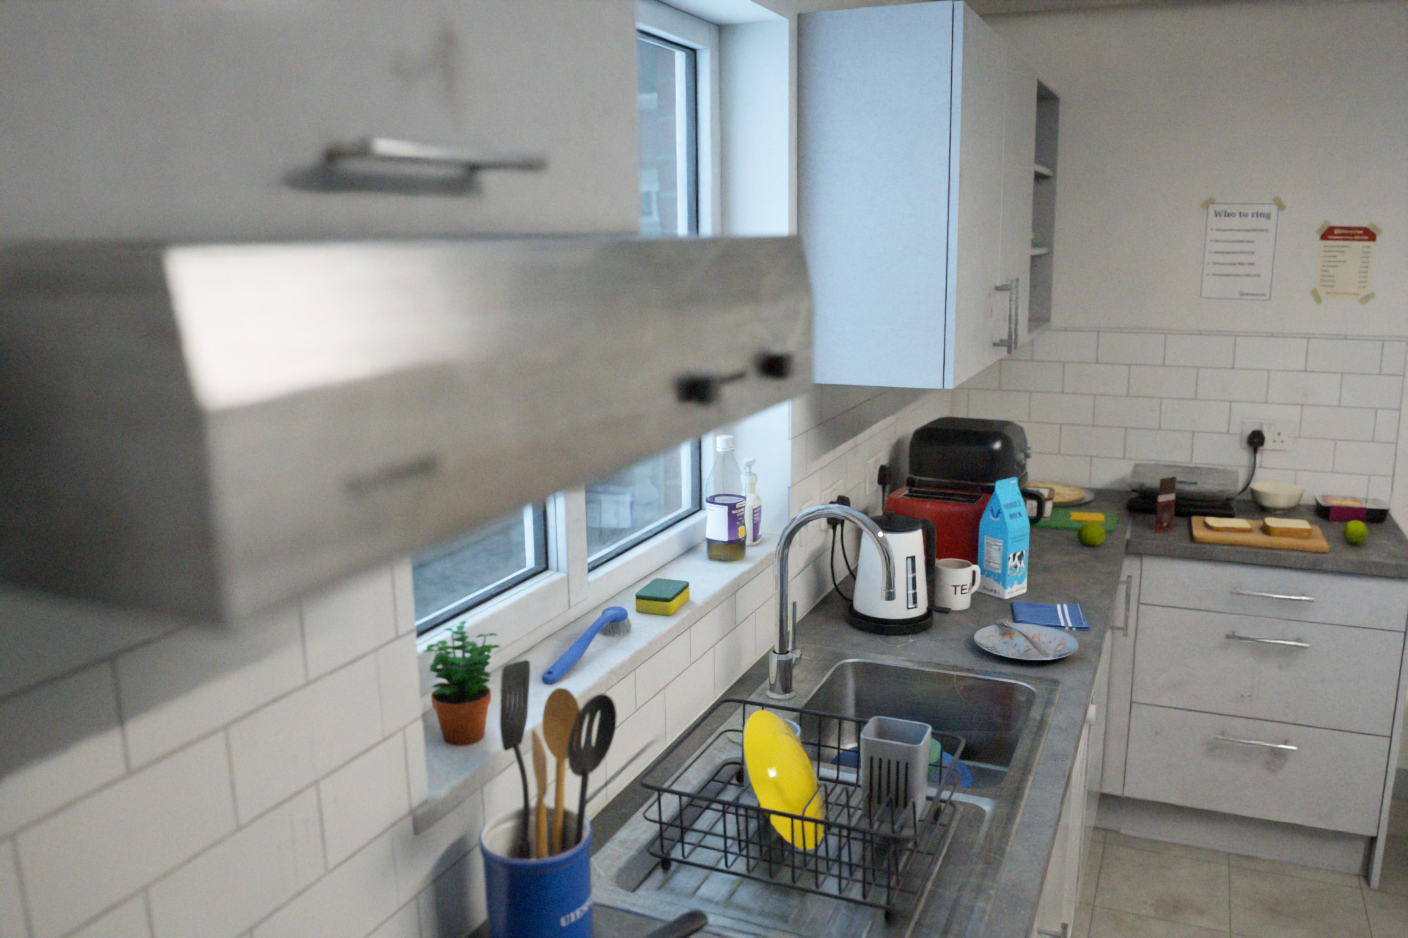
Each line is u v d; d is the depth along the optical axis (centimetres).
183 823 91.8
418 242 44.8
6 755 76.8
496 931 121.8
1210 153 326.7
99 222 46.6
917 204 212.2
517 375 49.9
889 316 218.5
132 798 86.9
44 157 44.0
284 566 37.6
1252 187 323.9
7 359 37.7
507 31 72.7
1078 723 186.4
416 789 120.9
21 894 78.4
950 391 371.2
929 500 262.8
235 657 96.0
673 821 153.0
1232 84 320.8
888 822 151.0
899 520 231.5
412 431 43.4
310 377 38.2
